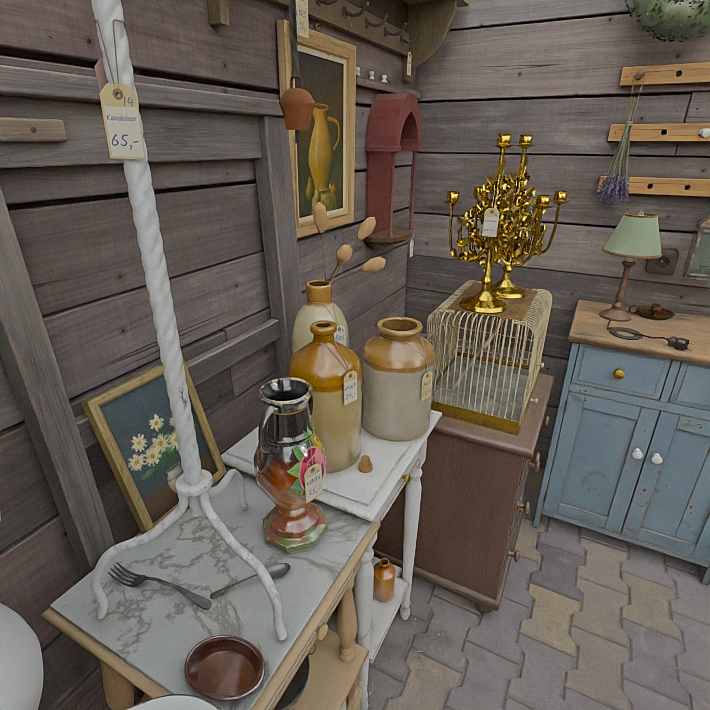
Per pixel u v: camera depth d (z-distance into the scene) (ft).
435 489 4.412
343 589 2.739
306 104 2.867
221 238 3.307
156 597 2.345
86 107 2.216
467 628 4.668
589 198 5.363
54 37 2.122
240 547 2.097
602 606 4.881
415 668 4.302
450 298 4.213
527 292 4.343
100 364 2.651
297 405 2.278
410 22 5.134
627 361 4.633
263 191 3.481
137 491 2.622
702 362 4.277
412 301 6.912
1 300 1.976
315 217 3.111
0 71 1.810
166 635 2.164
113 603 2.314
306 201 4.097
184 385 1.930
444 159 5.951
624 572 5.271
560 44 4.957
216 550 2.616
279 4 3.327
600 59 4.848
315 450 2.443
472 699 4.062
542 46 5.036
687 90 4.624
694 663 4.351
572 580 5.174
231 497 3.007
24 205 2.370
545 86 5.157
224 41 2.991
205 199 3.105
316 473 2.423
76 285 2.437
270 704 2.155
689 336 4.694
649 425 4.771
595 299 5.729
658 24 4.211
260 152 3.347
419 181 6.204
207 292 3.289
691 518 4.950
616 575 5.234
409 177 6.179
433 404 4.182
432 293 6.714
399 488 3.489
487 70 5.359
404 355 3.164
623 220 4.771
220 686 1.948
